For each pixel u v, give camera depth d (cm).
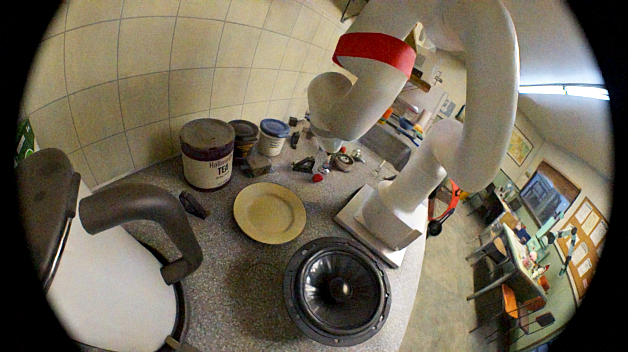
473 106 13.7
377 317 17.3
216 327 14.7
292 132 61.9
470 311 101.2
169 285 13.3
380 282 21.8
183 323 12.0
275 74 46.1
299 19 38.0
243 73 37.4
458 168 18.5
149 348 5.8
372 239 35.1
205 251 22.7
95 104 12.8
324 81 25.2
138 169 26.4
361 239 35.0
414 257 36.2
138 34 13.6
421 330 85.9
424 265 143.6
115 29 9.6
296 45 44.3
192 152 25.1
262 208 33.3
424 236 43.4
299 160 50.6
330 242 25.8
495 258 175.4
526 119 188.4
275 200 36.0
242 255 25.0
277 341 16.2
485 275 146.7
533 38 45.5
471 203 309.6
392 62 18.3
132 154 23.9
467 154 16.4
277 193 36.7
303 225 31.9
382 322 16.8
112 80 13.9
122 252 7.2
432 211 173.1
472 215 275.4
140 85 19.2
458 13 10.5
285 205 36.0
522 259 79.9
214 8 21.1
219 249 24.1
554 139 122.7
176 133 31.6
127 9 9.1
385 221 33.8
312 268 21.7
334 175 51.1
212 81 32.0
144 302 7.4
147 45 16.1
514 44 7.6
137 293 7.0
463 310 102.6
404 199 32.3
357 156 61.9
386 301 19.7
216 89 34.2
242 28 28.8
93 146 15.0
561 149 108.7
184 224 10.5
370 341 18.7
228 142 28.4
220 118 40.3
